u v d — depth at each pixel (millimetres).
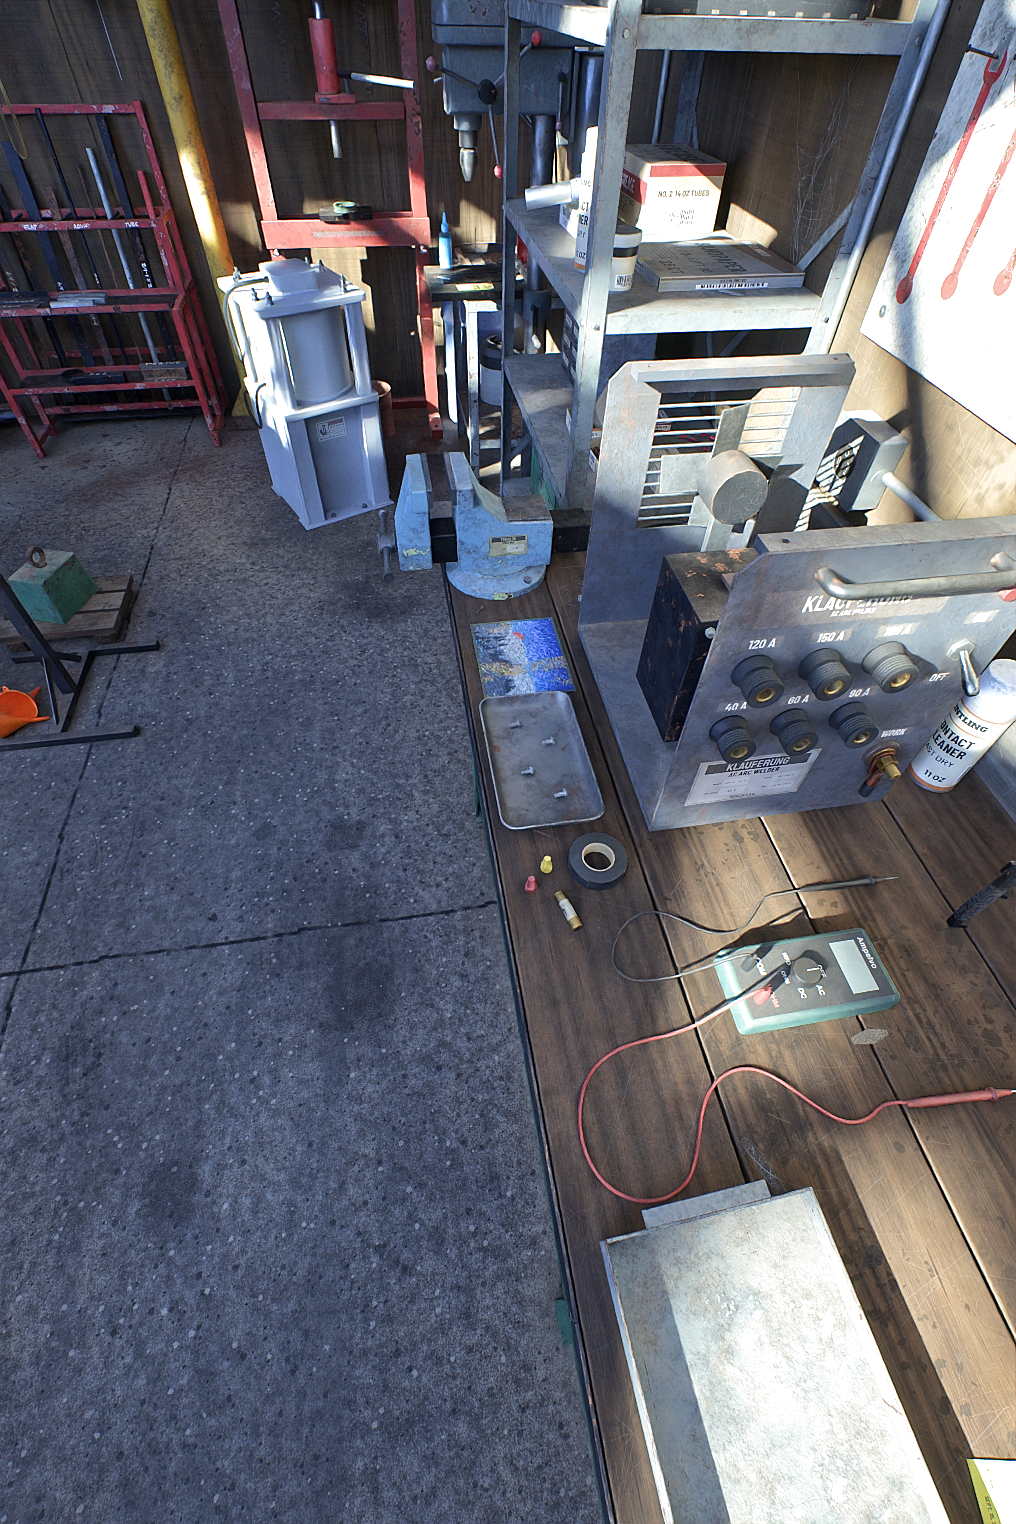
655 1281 573
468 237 3307
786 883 831
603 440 857
